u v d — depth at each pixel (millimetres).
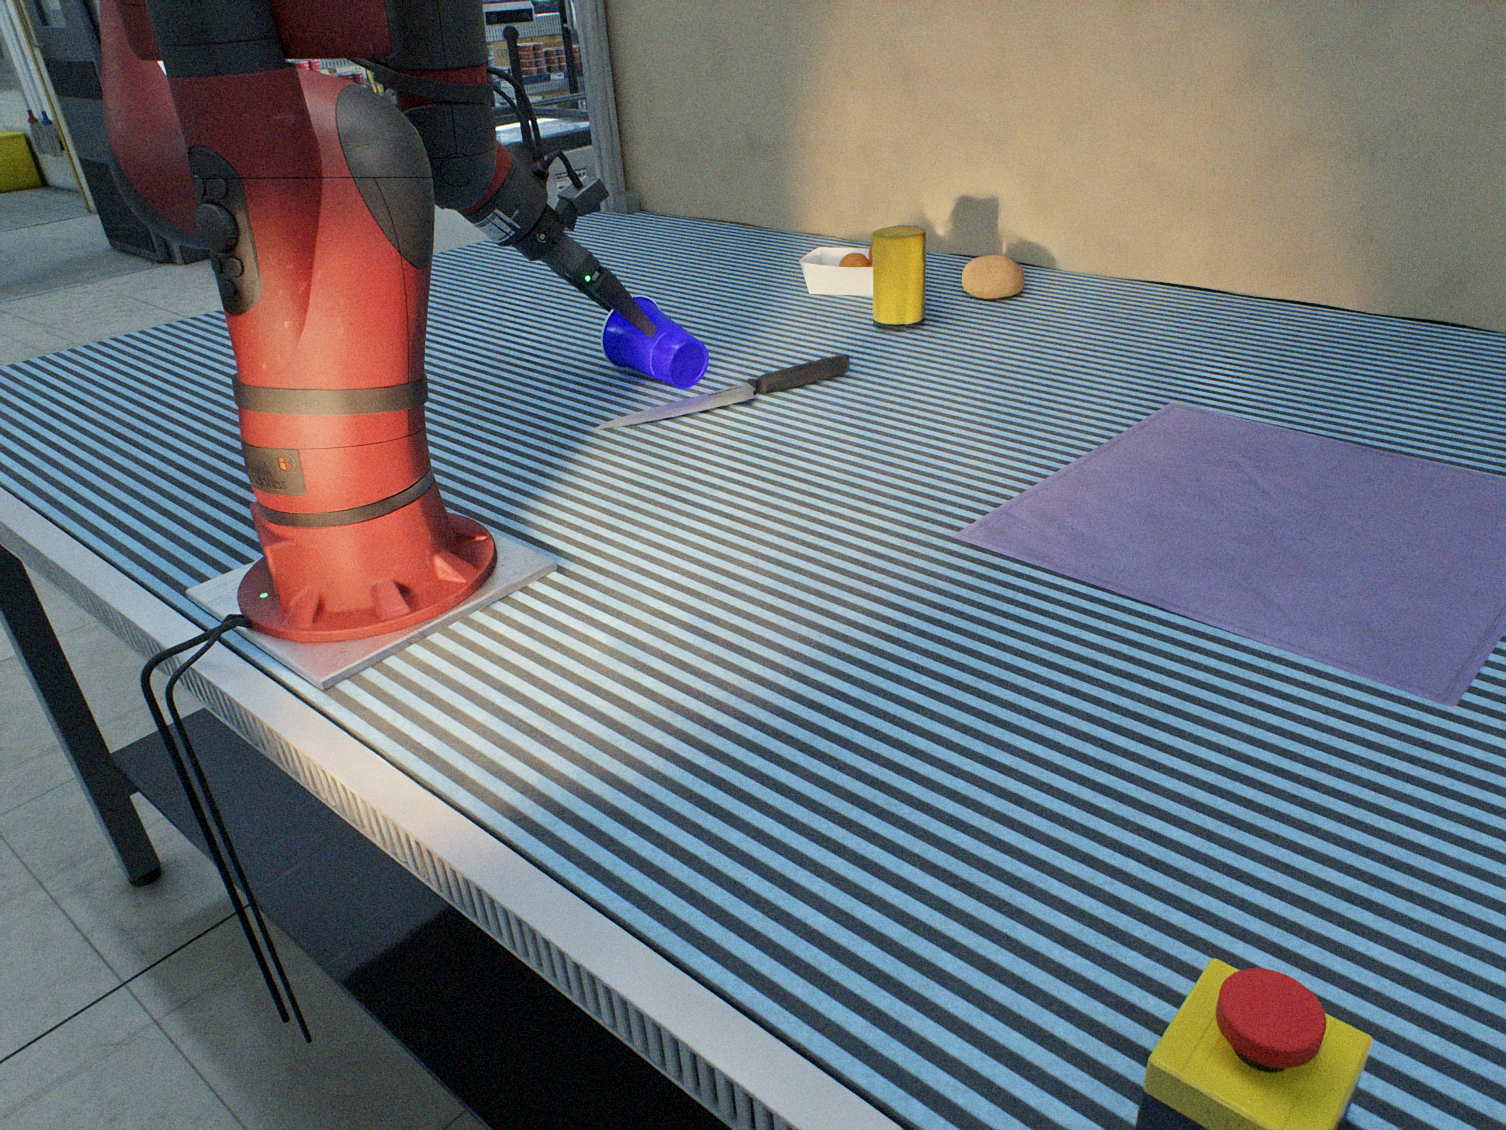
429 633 861
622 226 2109
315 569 851
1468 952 553
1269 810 648
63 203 7724
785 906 603
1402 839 622
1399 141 1327
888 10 1697
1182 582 873
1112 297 1546
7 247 6518
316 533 837
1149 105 1501
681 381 1309
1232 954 559
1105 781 677
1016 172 1674
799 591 893
